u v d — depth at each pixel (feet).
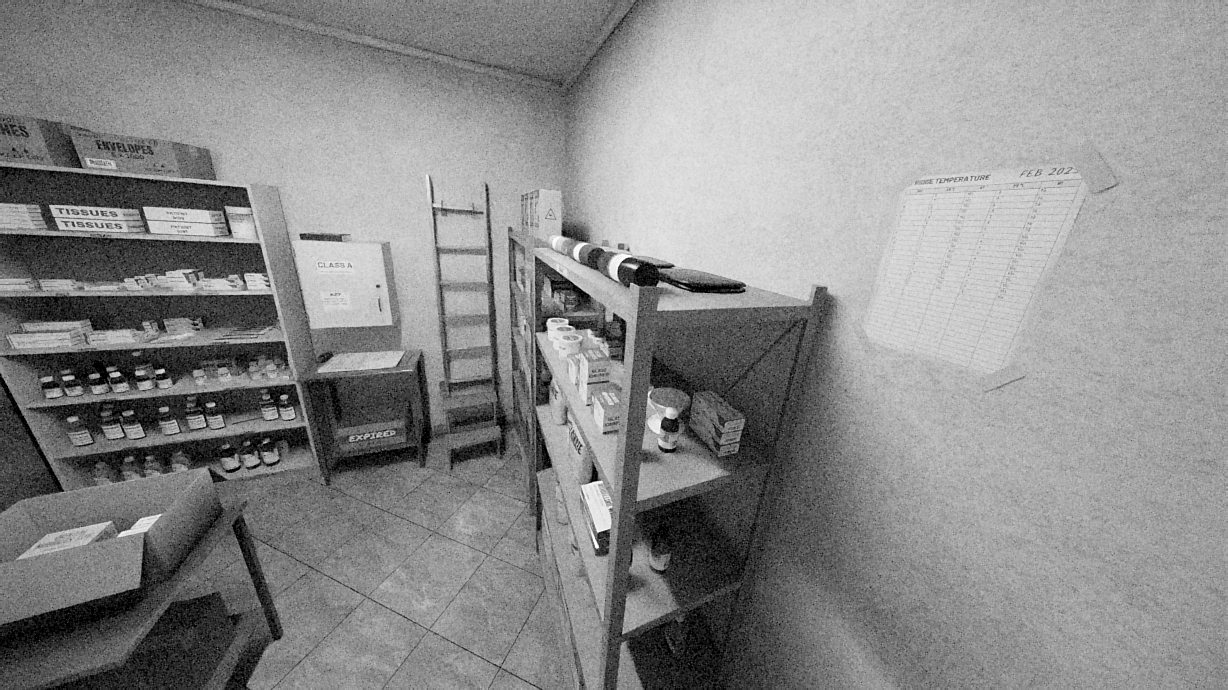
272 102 6.421
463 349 8.987
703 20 3.427
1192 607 1.181
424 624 5.263
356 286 7.158
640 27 4.663
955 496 1.768
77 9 5.286
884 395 2.057
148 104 5.843
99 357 6.478
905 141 1.888
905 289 1.923
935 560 1.863
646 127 4.657
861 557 2.239
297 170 6.845
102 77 5.571
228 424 7.168
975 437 1.683
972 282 1.659
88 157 5.206
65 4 5.231
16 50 5.184
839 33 2.189
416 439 8.148
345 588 5.663
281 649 4.836
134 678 2.945
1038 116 1.442
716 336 3.504
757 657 3.197
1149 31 1.197
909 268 1.900
